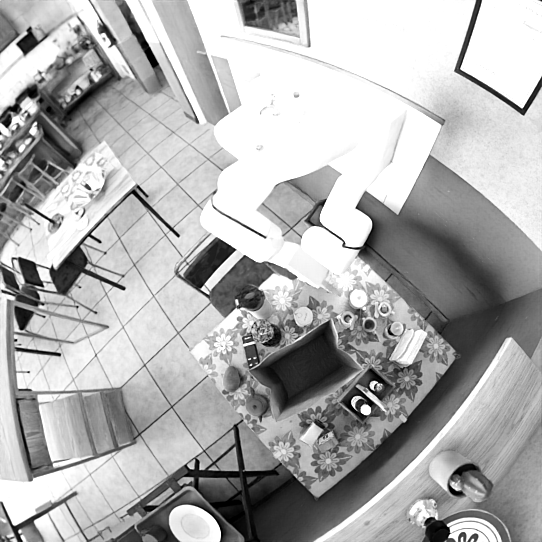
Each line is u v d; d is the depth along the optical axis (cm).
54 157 275.0
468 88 49.3
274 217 202.8
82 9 228.0
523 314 69.5
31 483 155.5
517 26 25.1
